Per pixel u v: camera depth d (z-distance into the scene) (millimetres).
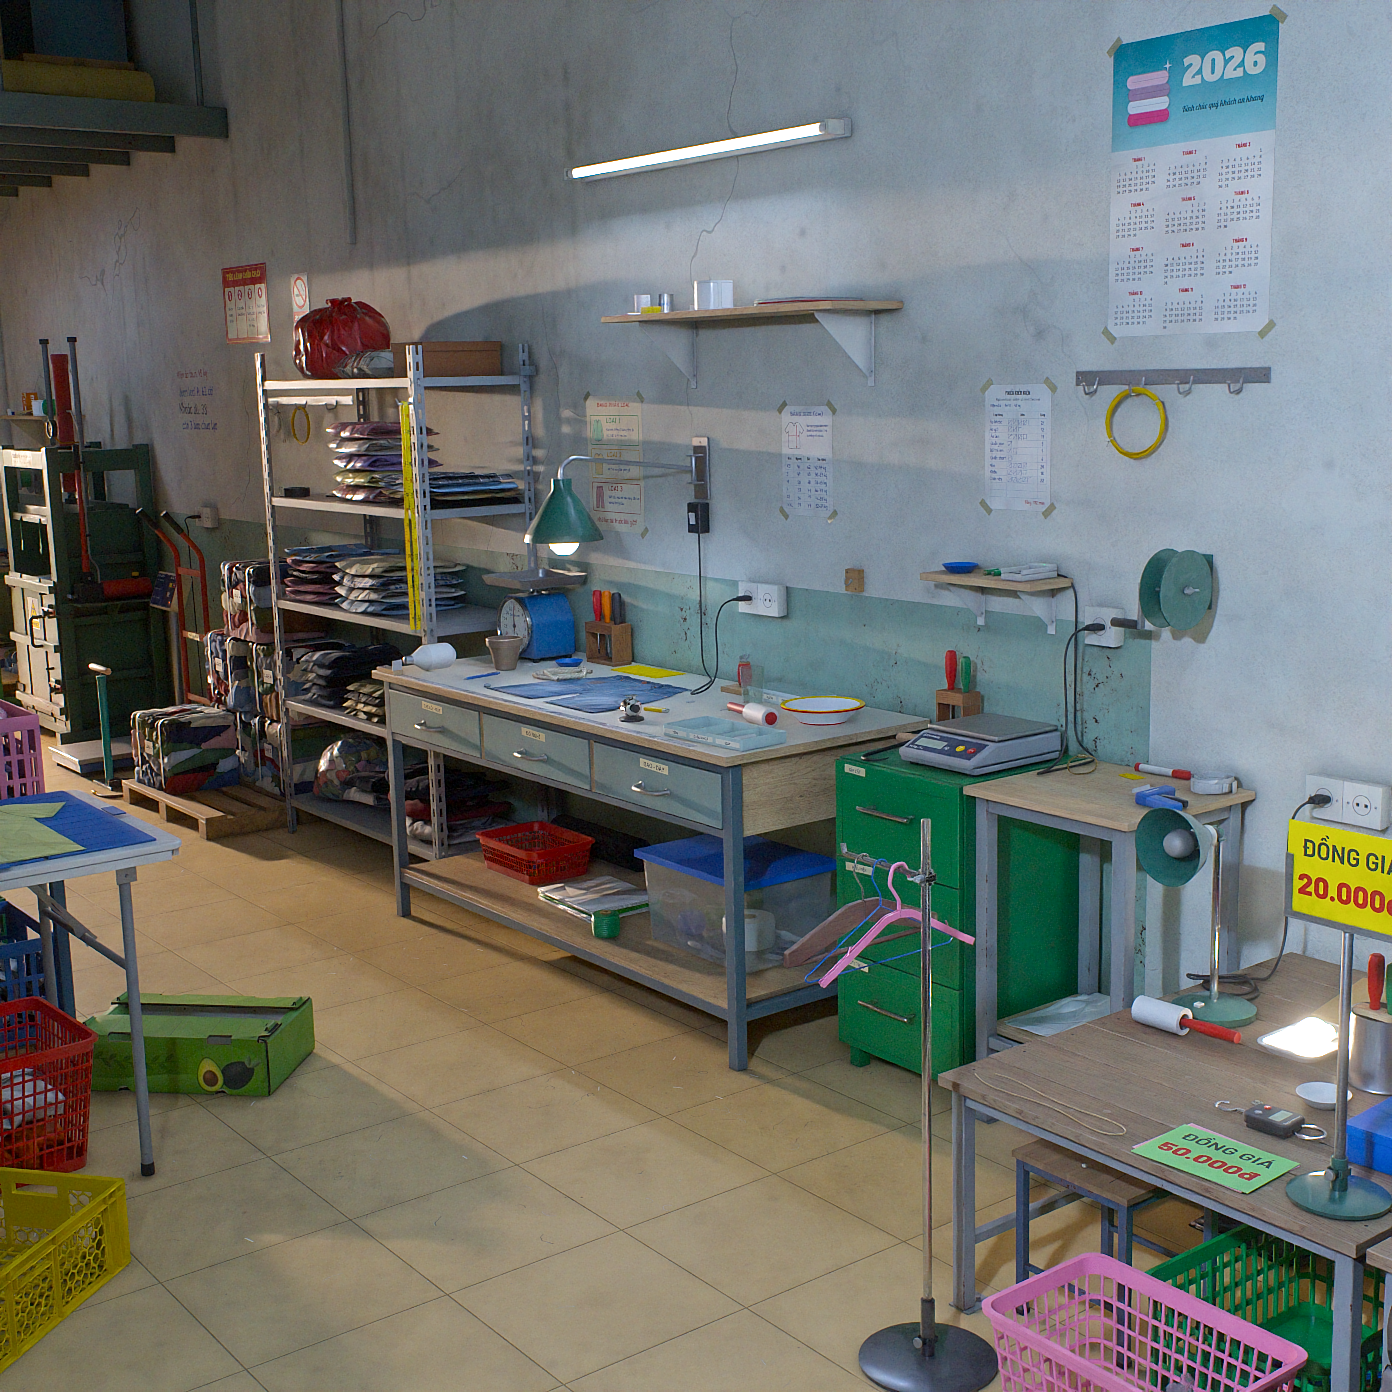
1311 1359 2732
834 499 4886
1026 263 4247
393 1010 4968
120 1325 3350
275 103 7225
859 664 4892
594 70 5501
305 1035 4611
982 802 4009
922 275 4519
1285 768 3859
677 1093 4347
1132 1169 2946
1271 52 3669
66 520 8581
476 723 5274
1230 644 3929
